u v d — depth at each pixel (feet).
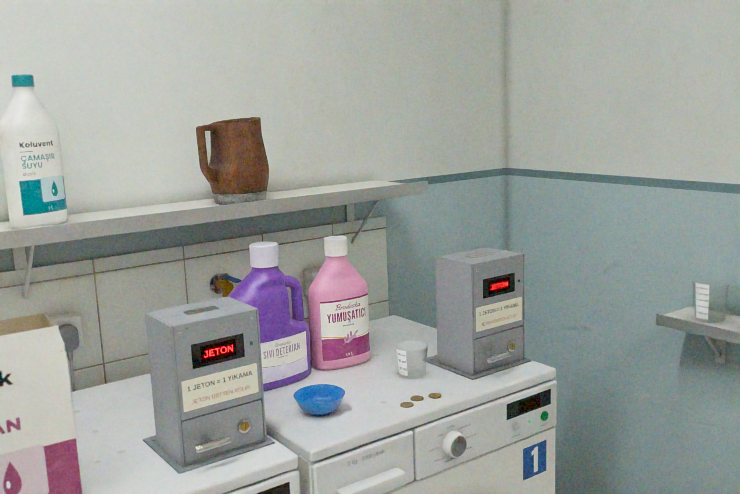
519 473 5.283
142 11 5.445
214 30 5.768
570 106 6.972
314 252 6.501
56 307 5.343
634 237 6.619
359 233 6.614
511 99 7.530
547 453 5.429
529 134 7.407
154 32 5.512
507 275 5.291
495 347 5.319
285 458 4.164
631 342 6.793
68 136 5.267
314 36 6.263
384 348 5.900
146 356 5.765
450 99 7.177
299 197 5.524
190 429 4.065
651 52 6.250
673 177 6.246
